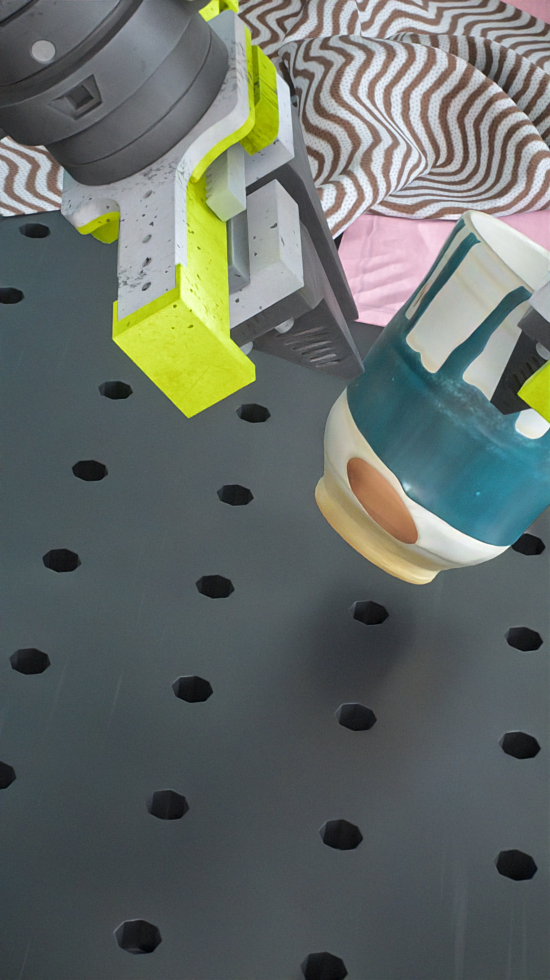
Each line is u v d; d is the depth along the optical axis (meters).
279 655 0.692
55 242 0.877
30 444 0.766
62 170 0.922
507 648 0.708
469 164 0.954
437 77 0.953
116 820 0.626
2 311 0.832
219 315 0.559
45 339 0.820
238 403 0.801
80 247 0.876
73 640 0.686
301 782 0.647
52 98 0.574
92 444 0.770
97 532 0.730
